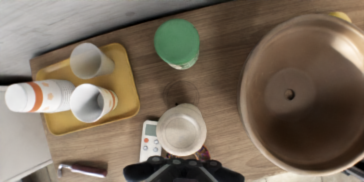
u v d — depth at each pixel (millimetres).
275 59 373
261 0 405
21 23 303
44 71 441
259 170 428
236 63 418
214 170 160
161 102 434
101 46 435
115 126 445
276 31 286
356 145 307
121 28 461
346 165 290
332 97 373
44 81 365
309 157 332
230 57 418
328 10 395
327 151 332
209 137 431
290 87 404
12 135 521
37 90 330
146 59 430
